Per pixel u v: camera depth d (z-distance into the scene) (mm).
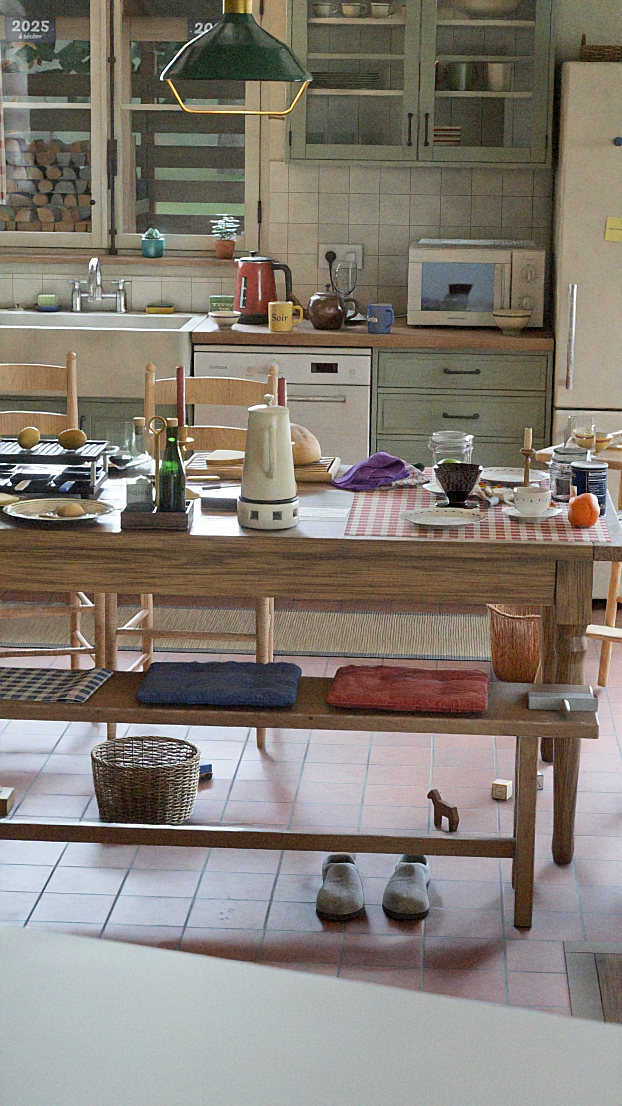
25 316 7730
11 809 5241
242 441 6023
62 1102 1510
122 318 7708
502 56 7297
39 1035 1616
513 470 5512
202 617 7146
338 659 6663
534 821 4500
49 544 4778
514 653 6364
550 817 5240
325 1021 1647
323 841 4668
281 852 4973
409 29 7296
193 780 5151
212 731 5900
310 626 7047
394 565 4795
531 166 7361
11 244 7956
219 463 5458
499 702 4576
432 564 4789
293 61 4936
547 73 7295
